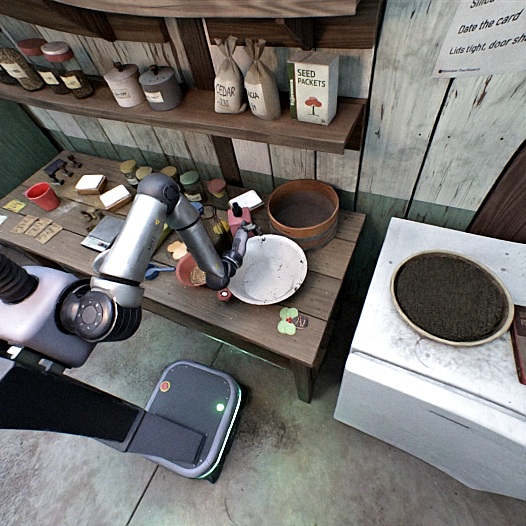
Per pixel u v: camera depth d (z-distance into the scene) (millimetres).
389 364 849
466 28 703
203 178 1509
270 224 1120
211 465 1298
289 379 1667
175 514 1411
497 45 708
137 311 646
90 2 775
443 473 1359
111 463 1564
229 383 1458
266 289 1054
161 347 1884
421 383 799
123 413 812
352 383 926
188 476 1277
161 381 1512
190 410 1415
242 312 1021
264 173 1301
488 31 698
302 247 1103
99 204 1458
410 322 850
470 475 1148
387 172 1048
